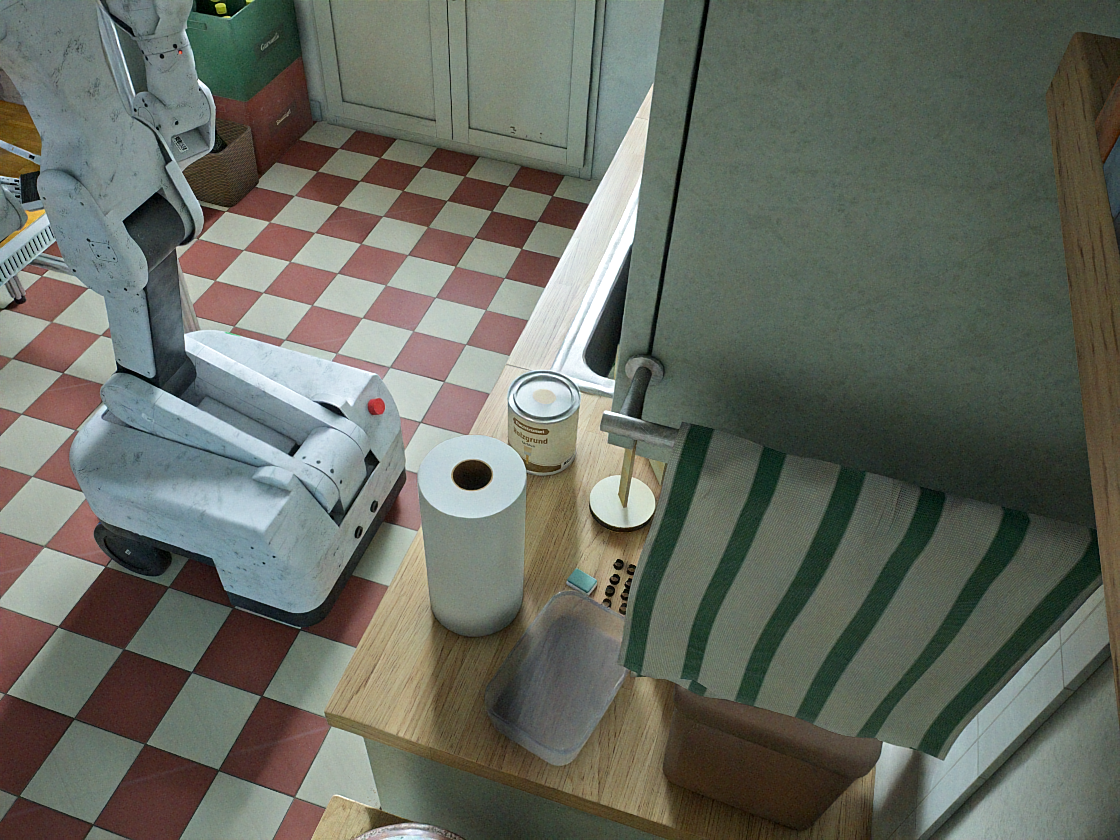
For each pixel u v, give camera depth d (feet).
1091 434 0.583
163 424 6.417
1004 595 1.651
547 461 4.152
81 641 6.755
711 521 1.728
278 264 9.893
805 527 1.655
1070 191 0.755
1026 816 2.066
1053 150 0.836
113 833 5.859
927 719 2.028
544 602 3.766
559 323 4.959
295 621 6.716
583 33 9.971
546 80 10.520
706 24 1.304
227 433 6.337
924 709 2.005
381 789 3.878
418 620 3.677
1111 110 0.705
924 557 1.625
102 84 4.945
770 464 1.618
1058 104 0.859
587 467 4.274
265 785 6.116
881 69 1.274
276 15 10.445
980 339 1.529
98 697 6.468
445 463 3.218
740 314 1.643
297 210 10.588
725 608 1.928
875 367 1.634
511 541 3.270
